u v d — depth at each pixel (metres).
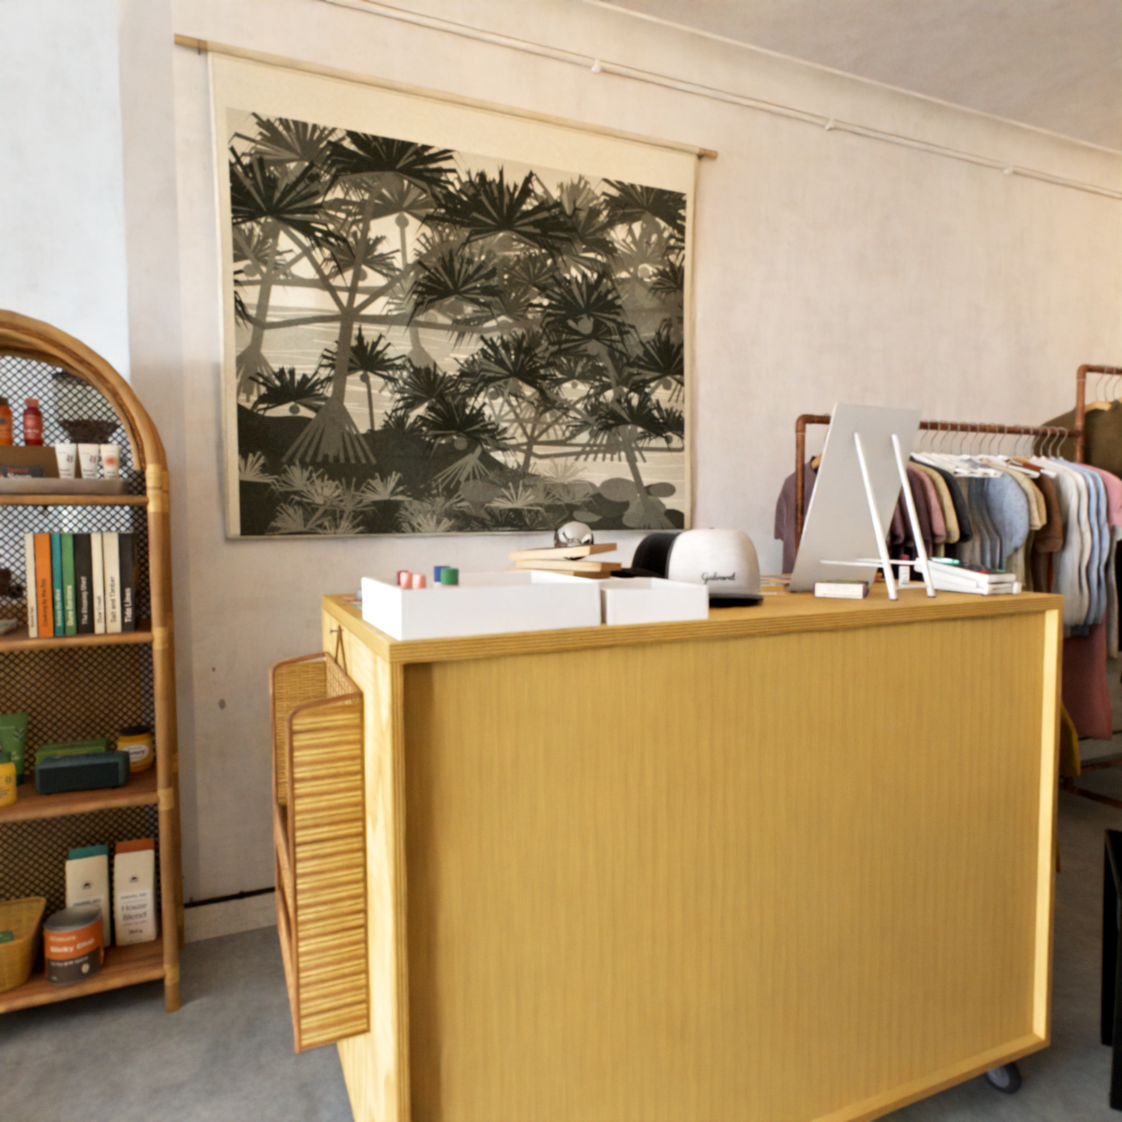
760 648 1.192
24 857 1.877
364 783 1.118
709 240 2.599
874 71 2.656
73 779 1.736
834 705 1.258
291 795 1.076
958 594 1.464
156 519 1.698
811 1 2.291
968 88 2.766
